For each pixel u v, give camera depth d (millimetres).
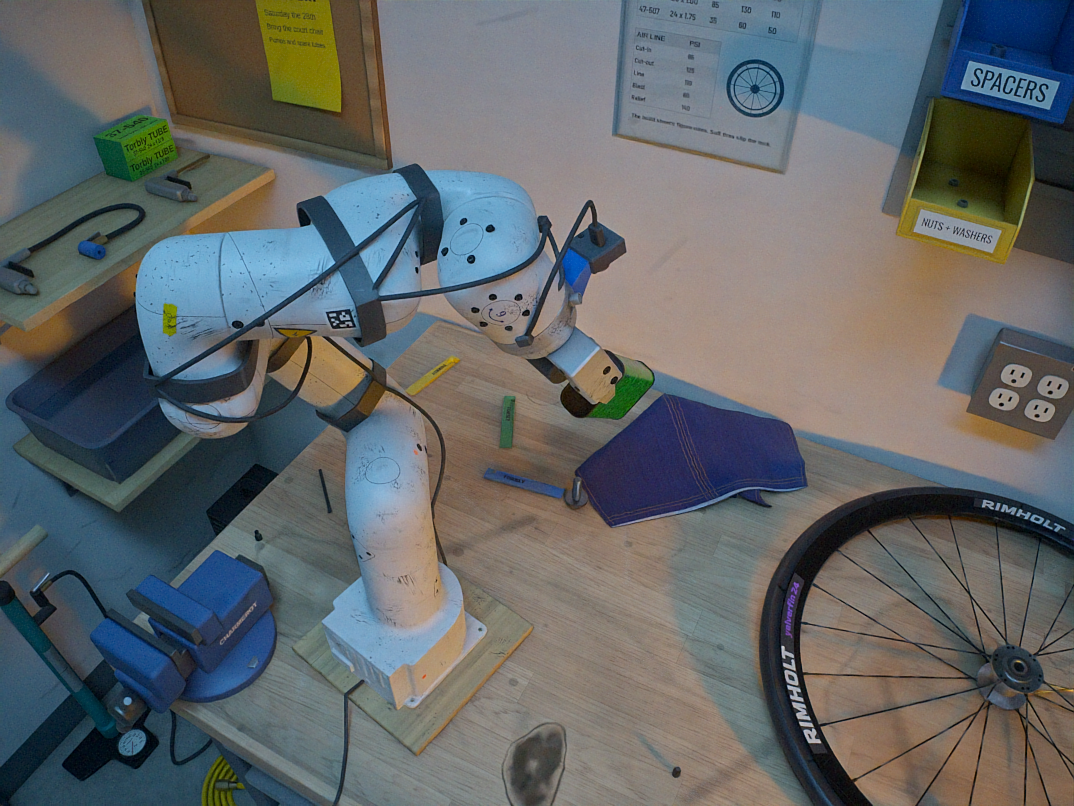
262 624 880
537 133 1065
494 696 840
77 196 1262
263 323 528
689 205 1026
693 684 853
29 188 1218
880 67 812
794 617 878
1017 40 716
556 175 1093
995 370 908
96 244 1095
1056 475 1000
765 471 1090
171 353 536
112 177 1316
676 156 992
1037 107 591
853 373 1061
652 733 809
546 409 1196
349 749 790
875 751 789
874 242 936
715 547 999
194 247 515
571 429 1163
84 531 1555
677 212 1040
